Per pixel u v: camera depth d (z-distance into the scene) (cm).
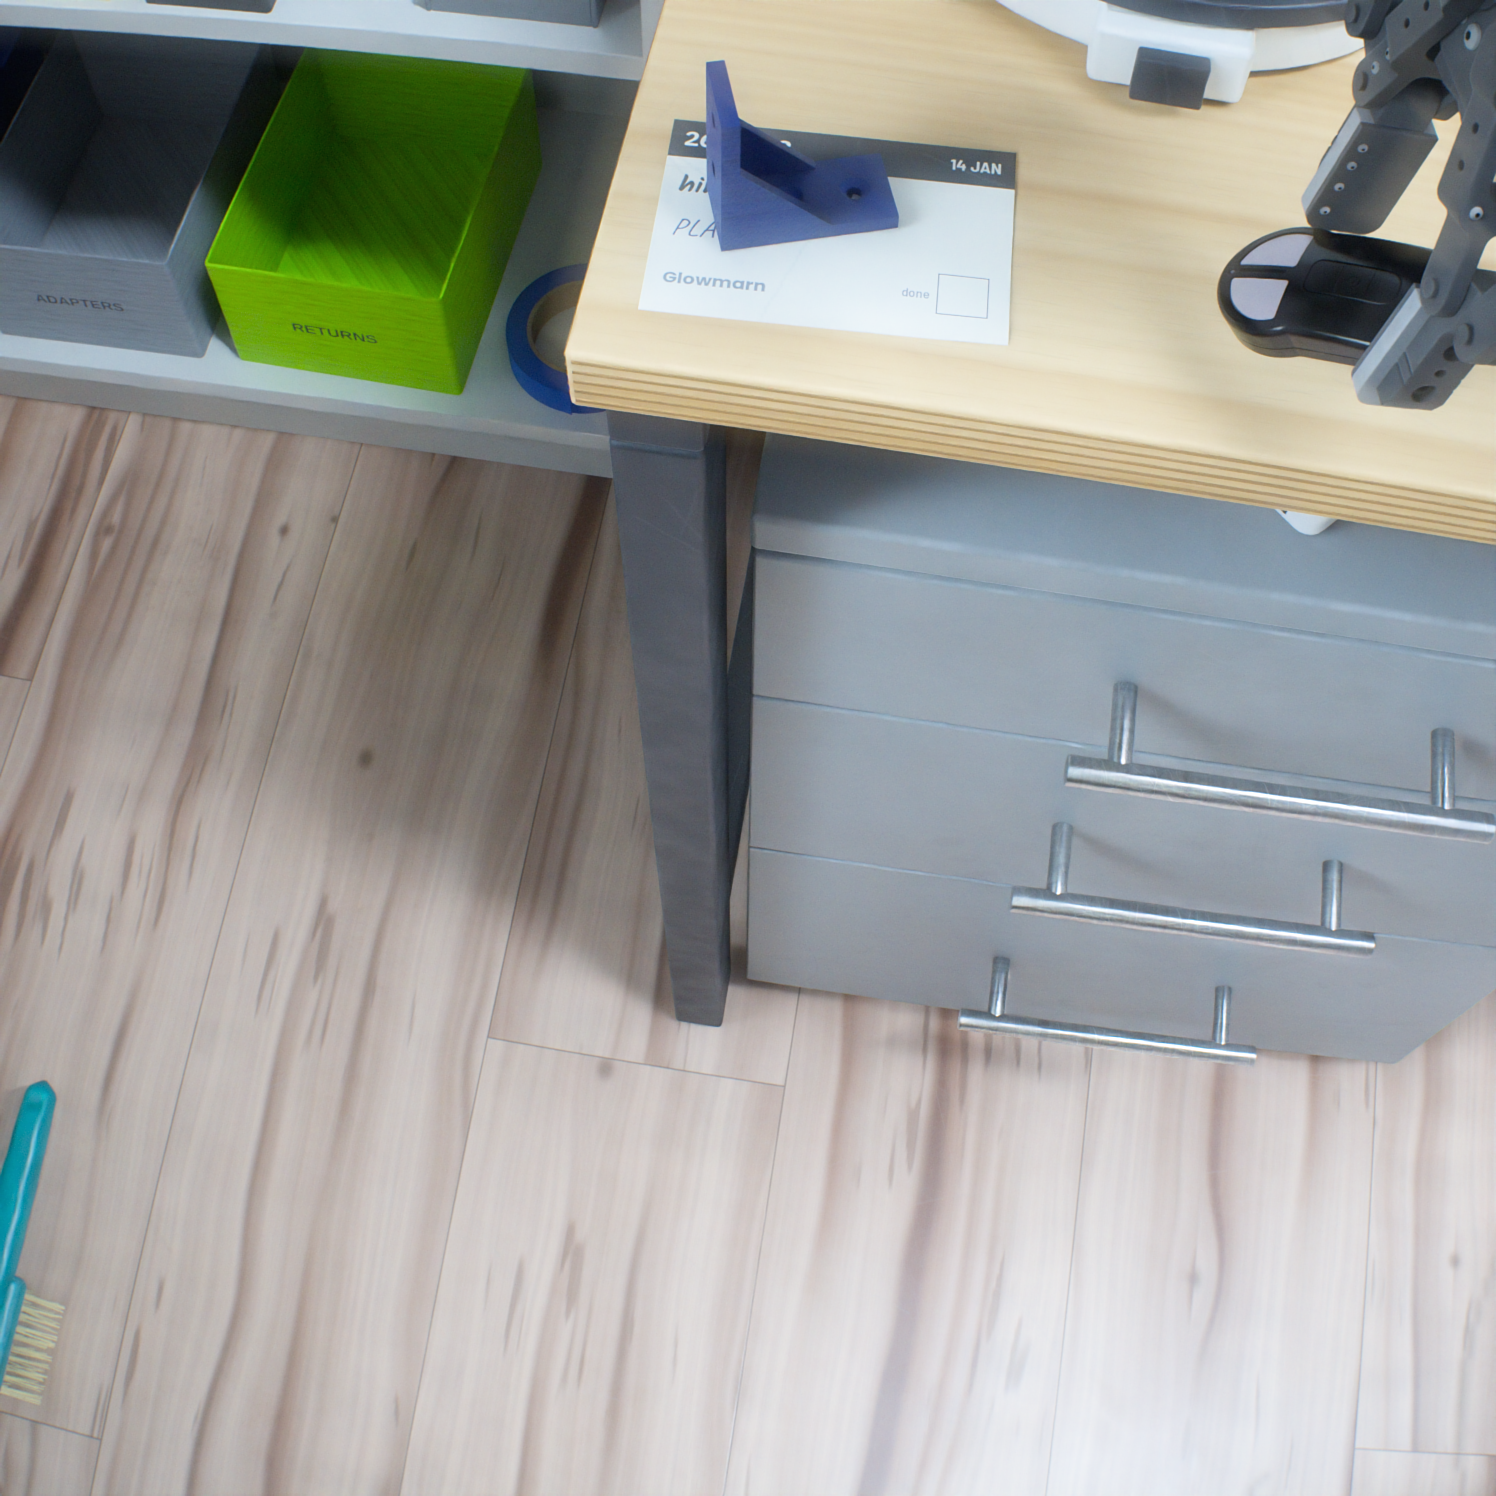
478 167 133.7
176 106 133.0
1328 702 68.1
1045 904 80.0
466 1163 108.7
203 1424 99.6
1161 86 51.9
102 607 124.7
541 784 120.8
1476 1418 104.3
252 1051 110.9
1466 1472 102.7
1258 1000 102.0
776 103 52.3
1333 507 49.1
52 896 114.5
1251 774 74.8
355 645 124.6
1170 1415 103.9
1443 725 68.5
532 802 120.2
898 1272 107.3
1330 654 64.8
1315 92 54.1
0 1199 98.2
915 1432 102.8
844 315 48.7
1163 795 66.9
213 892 115.6
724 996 111.0
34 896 114.4
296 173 128.0
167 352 124.3
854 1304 106.2
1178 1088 113.7
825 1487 100.9
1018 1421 103.4
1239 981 99.3
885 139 51.9
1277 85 54.1
